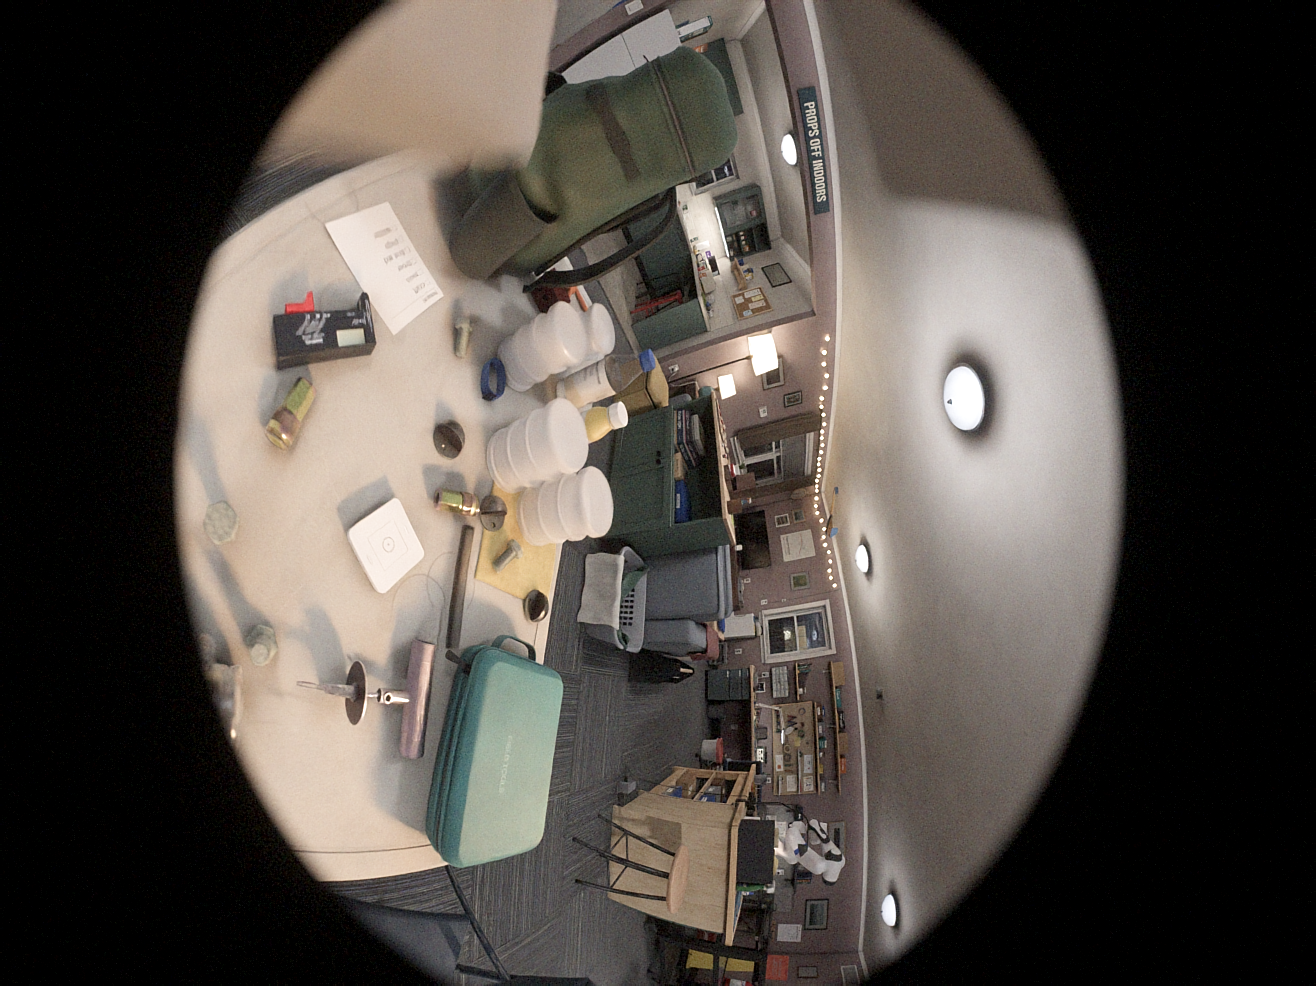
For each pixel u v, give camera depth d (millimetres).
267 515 112
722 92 226
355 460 198
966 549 1065
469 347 356
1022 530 639
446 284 317
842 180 1509
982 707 769
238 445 91
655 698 2238
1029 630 547
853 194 1452
